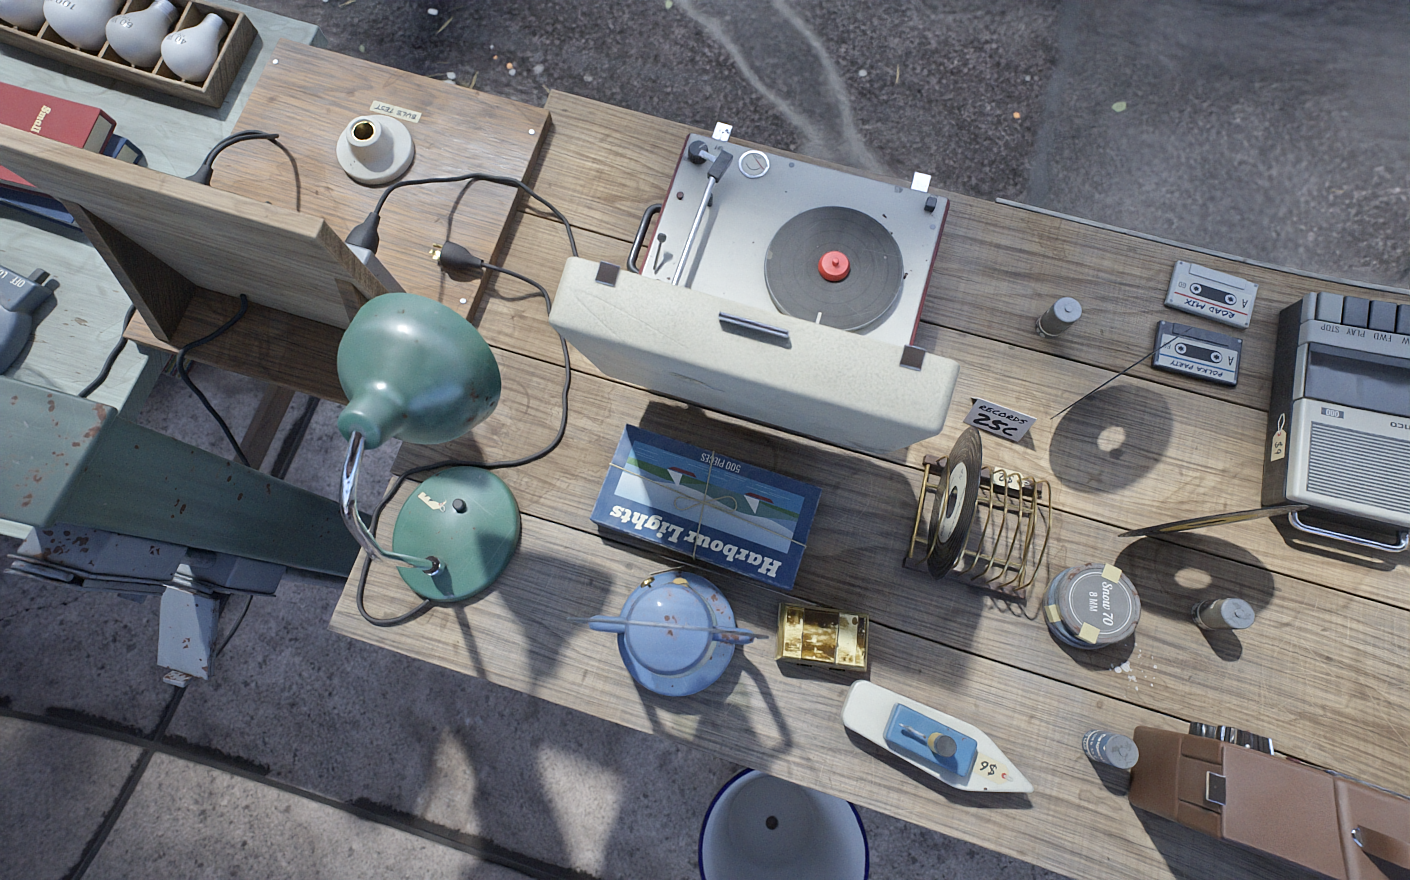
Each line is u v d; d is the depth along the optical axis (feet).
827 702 3.082
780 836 5.176
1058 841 2.948
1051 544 3.232
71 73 3.873
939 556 2.961
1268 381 3.402
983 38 6.838
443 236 3.548
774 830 5.186
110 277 3.599
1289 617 3.148
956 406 3.391
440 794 5.316
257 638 5.601
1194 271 3.503
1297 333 3.310
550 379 3.447
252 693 5.505
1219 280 3.490
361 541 2.444
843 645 3.008
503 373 3.457
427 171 3.635
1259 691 3.078
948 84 6.723
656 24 6.923
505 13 6.971
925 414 2.148
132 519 2.629
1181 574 3.195
